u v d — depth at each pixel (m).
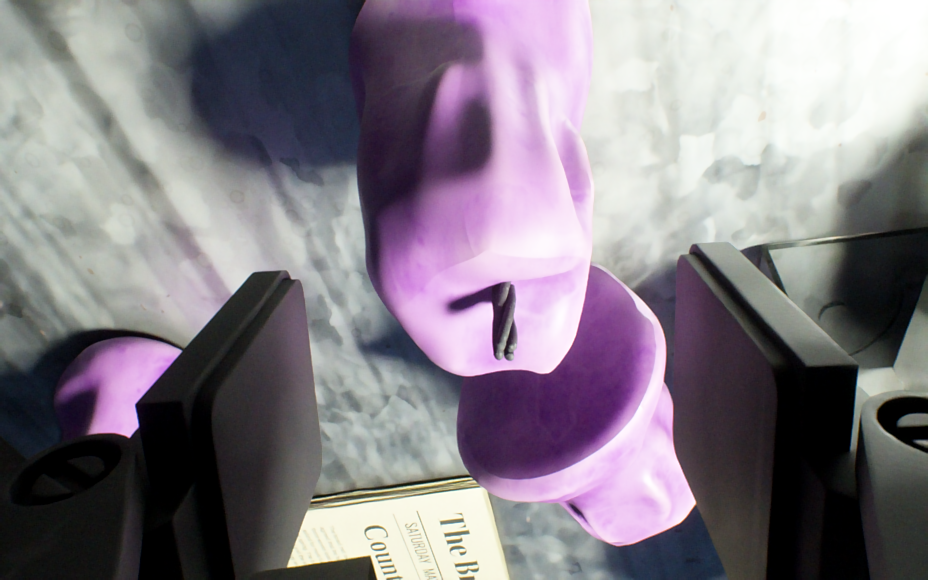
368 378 0.364
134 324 0.344
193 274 0.324
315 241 0.311
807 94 0.264
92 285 0.330
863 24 0.249
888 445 0.061
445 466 0.407
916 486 0.056
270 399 0.092
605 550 0.454
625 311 0.271
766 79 0.261
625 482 0.292
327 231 0.307
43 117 0.278
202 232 0.309
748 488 0.080
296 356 0.104
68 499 0.062
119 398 0.321
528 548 0.456
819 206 0.294
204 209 0.302
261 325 0.090
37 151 0.288
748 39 0.252
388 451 0.400
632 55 0.256
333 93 0.268
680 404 0.107
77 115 0.277
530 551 0.458
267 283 0.101
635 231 0.303
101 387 0.323
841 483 0.066
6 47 0.262
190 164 0.289
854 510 0.064
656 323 0.266
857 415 0.075
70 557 0.055
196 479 0.074
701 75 0.261
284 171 0.289
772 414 0.072
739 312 0.083
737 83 0.262
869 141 0.275
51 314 0.341
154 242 0.314
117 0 0.250
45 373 0.366
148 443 0.072
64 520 0.060
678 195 0.292
